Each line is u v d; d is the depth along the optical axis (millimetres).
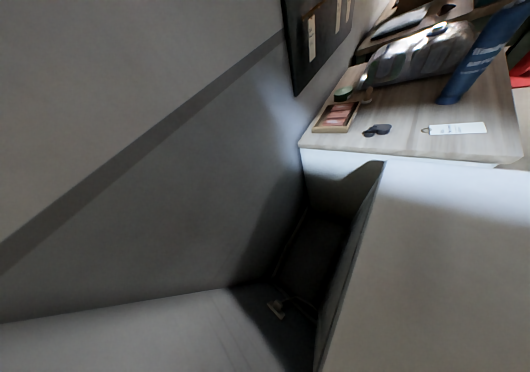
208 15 214
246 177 410
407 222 269
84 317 199
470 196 254
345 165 549
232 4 236
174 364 214
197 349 255
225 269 475
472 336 175
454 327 183
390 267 242
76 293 193
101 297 218
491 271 197
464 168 283
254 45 294
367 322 216
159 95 197
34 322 167
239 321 394
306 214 1218
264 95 363
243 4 250
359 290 241
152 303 282
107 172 180
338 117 534
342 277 353
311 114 645
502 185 245
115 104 168
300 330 573
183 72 211
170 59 195
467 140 319
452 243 228
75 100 145
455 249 223
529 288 178
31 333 159
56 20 125
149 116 196
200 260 366
